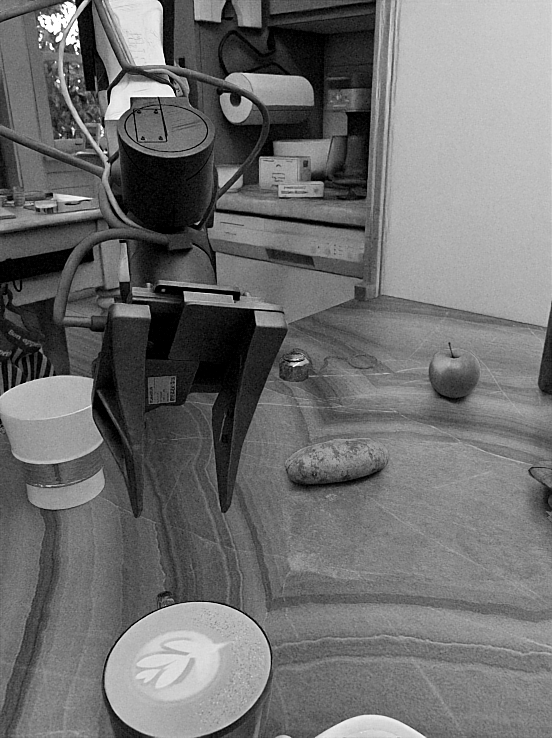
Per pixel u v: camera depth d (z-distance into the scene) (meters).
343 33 1.990
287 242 1.591
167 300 0.344
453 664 0.386
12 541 0.501
